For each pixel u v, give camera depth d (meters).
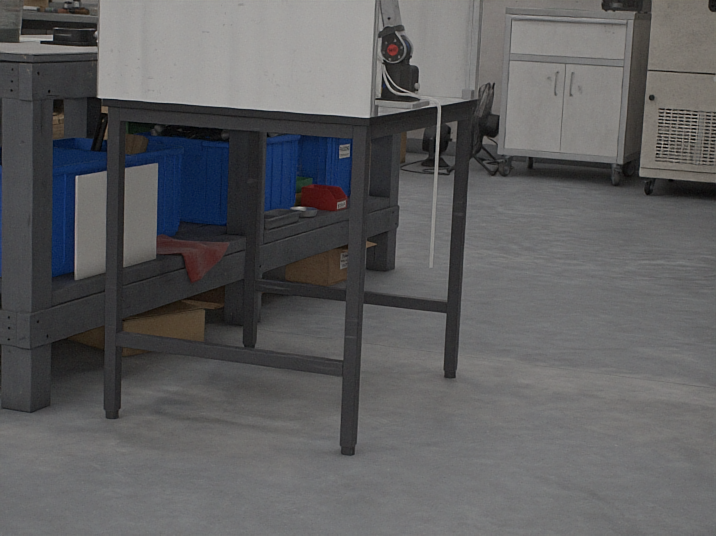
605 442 3.678
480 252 6.390
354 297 3.412
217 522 3.003
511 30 9.074
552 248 6.582
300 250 5.061
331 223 5.292
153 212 4.209
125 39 3.489
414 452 3.526
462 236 4.163
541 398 4.062
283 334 4.685
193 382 4.064
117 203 3.586
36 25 11.140
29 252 3.632
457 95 4.152
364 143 3.347
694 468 3.501
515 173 9.432
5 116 3.601
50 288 3.721
